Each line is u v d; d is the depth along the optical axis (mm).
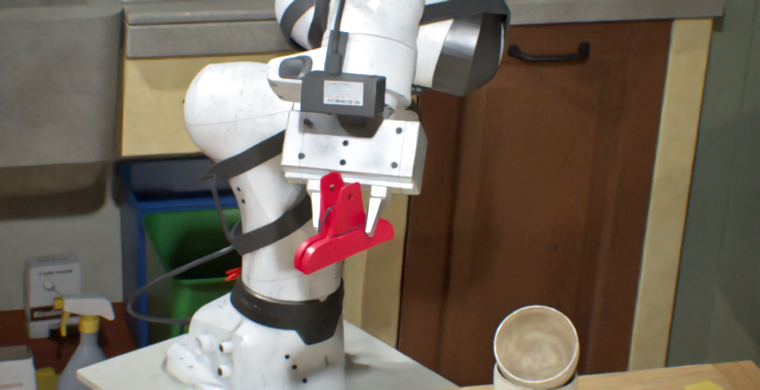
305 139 2013
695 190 3944
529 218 3691
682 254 3992
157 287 3784
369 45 2013
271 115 2389
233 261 3940
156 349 2638
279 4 2462
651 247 3785
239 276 2516
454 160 3604
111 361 2604
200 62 3401
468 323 3740
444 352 3756
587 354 3846
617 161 3696
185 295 3654
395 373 2625
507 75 3573
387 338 3703
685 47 3644
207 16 3344
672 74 3657
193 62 3397
